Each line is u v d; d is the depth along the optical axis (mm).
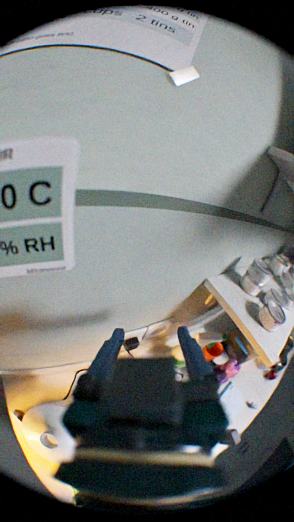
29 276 148
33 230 100
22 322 187
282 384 1016
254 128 129
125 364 66
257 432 566
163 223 183
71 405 51
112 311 264
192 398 57
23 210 87
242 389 412
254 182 202
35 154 68
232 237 279
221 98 92
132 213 157
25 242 102
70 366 375
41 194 87
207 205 193
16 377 303
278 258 455
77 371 398
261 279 295
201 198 182
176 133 115
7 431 324
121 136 102
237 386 426
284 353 508
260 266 304
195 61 55
